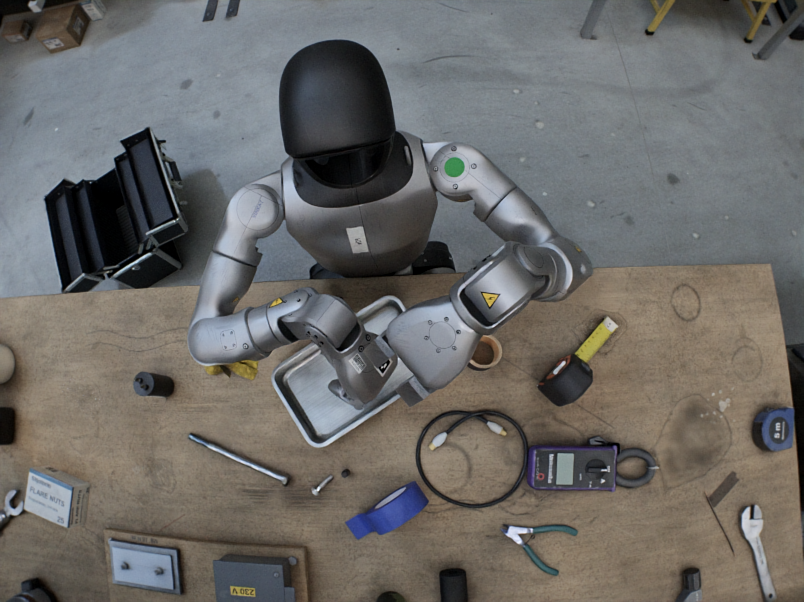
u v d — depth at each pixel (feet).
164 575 2.092
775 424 2.231
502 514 2.281
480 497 2.302
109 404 2.415
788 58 6.515
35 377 2.448
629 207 5.828
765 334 2.471
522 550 2.235
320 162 1.671
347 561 2.231
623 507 2.273
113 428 2.384
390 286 2.558
